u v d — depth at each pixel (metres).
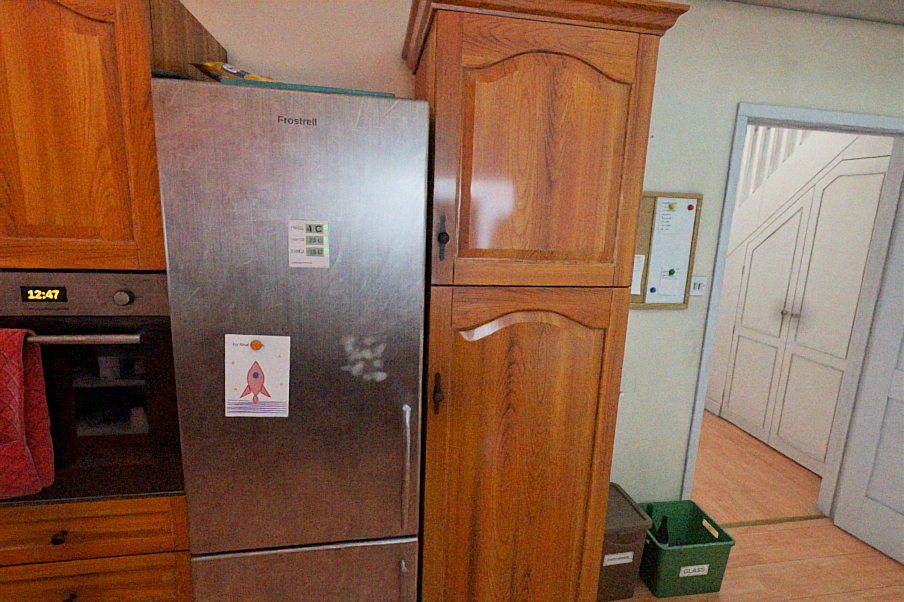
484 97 1.183
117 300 1.101
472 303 1.283
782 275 3.247
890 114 2.089
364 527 1.277
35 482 1.090
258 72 1.606
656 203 1.954
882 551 2.305
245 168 1.046
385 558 1.307
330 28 1.619
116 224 1.089
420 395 1.232
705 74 1.897
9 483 1.061
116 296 1.099
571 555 1.516
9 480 1.059
